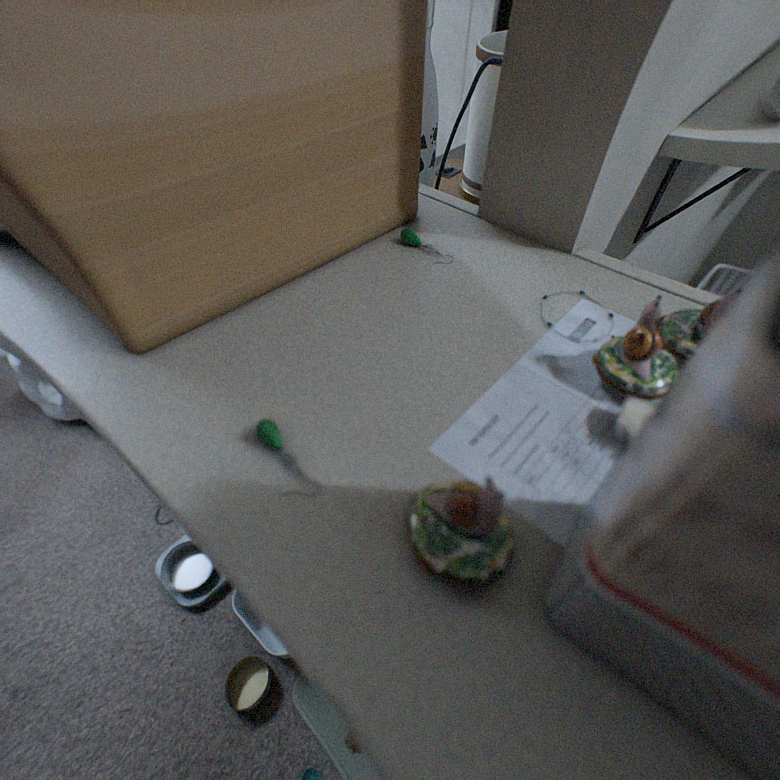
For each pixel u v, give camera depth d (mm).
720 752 194
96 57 243
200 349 340
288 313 370
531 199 433
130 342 324
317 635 212
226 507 255
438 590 226
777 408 92
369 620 217
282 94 308
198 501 257
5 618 1084
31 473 1314
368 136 376
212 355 336
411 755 186
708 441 107
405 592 225
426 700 197
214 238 326
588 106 361
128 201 276
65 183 254
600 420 300
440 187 734
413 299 385
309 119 331
